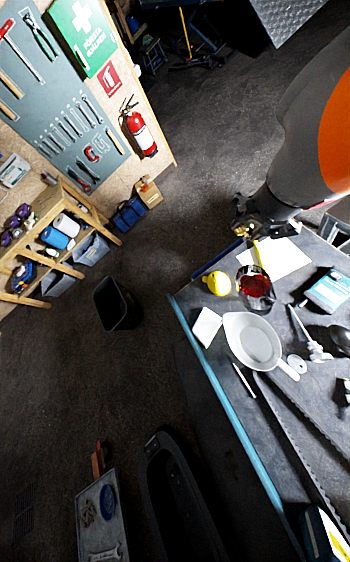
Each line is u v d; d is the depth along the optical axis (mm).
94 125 1656
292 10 1910
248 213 440
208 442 1159
